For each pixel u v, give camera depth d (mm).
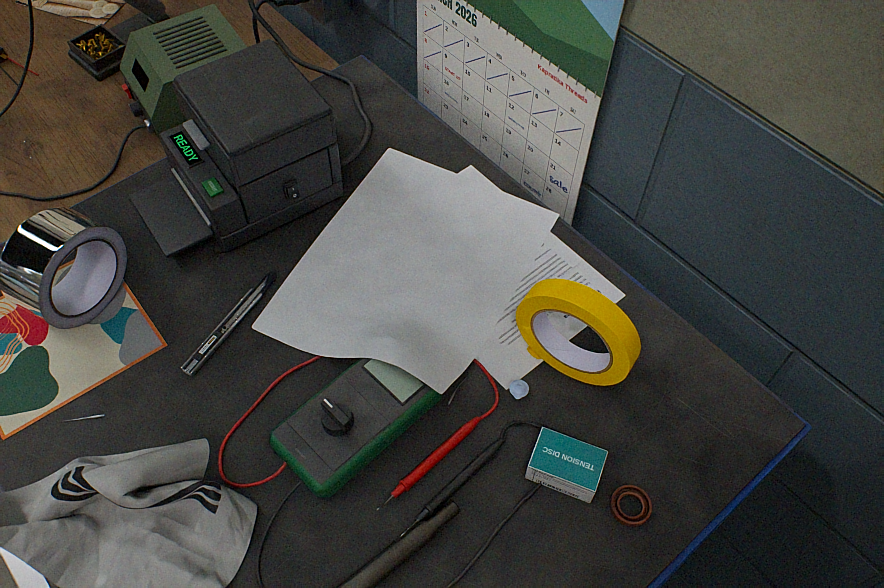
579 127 806
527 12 773
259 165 758
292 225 849
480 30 848
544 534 663
